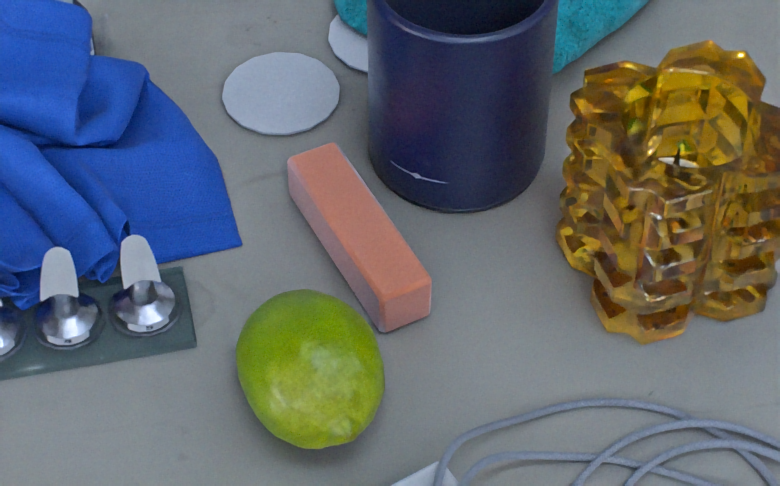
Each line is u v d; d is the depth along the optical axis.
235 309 0.746
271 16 0.874
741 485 0.685
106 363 0.727
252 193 0.792
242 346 0.681
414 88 0.731
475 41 0.704
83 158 0.775
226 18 0.873
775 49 0.856
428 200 0.778
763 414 0.708
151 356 0.729
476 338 0.735
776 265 0.762
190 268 0.762
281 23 0.870
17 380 0.721
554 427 0.704
